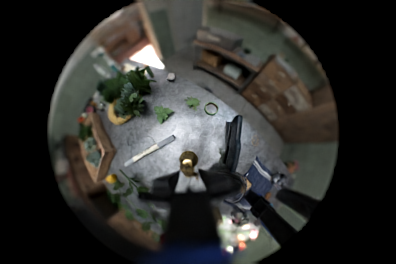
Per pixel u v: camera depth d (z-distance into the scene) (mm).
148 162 274
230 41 504
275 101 753
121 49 1548
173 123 292
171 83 318
